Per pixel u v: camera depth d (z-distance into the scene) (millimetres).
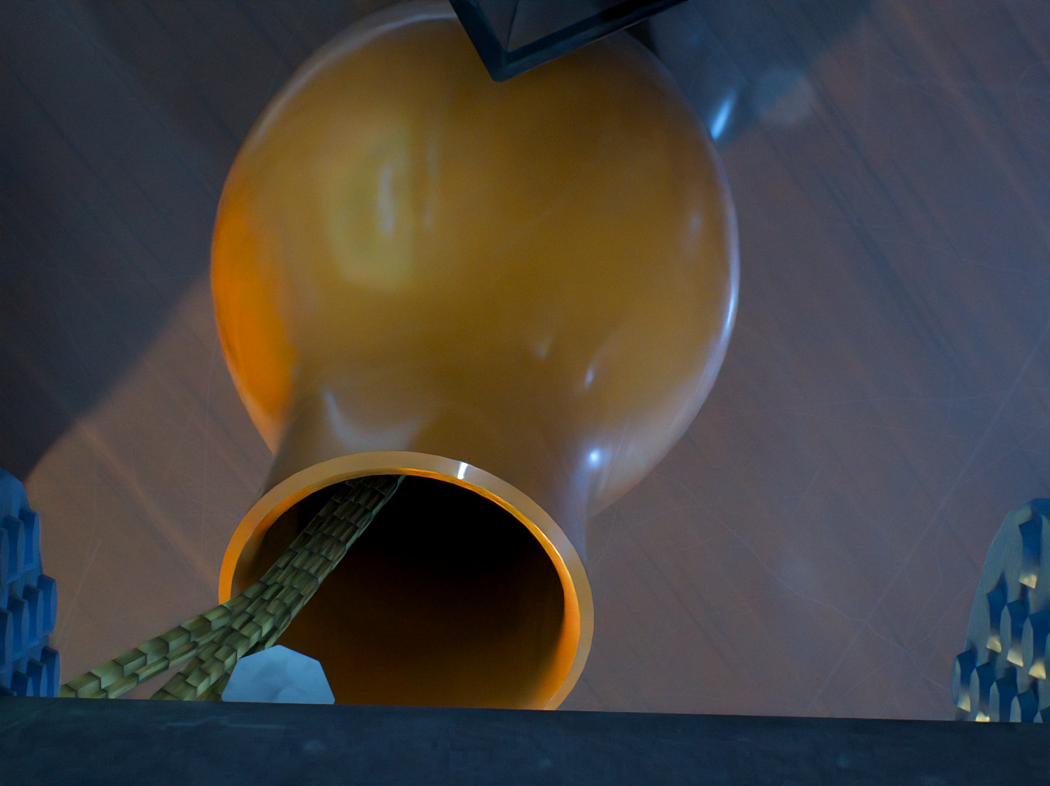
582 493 320
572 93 350
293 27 404
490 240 334
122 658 275
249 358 350
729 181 411
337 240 338
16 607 125
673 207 351
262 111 368
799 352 425
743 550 444
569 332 332
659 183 350
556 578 320
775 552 444
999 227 411
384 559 344
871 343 423
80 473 448
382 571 341
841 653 453
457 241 333
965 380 425
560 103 348
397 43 356
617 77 357
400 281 330
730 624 452
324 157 347
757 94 403
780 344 424
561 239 337
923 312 419
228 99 411
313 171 347
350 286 333
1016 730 56
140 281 428
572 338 332
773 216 413
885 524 440
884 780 54
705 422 433
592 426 330
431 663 327
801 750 54
